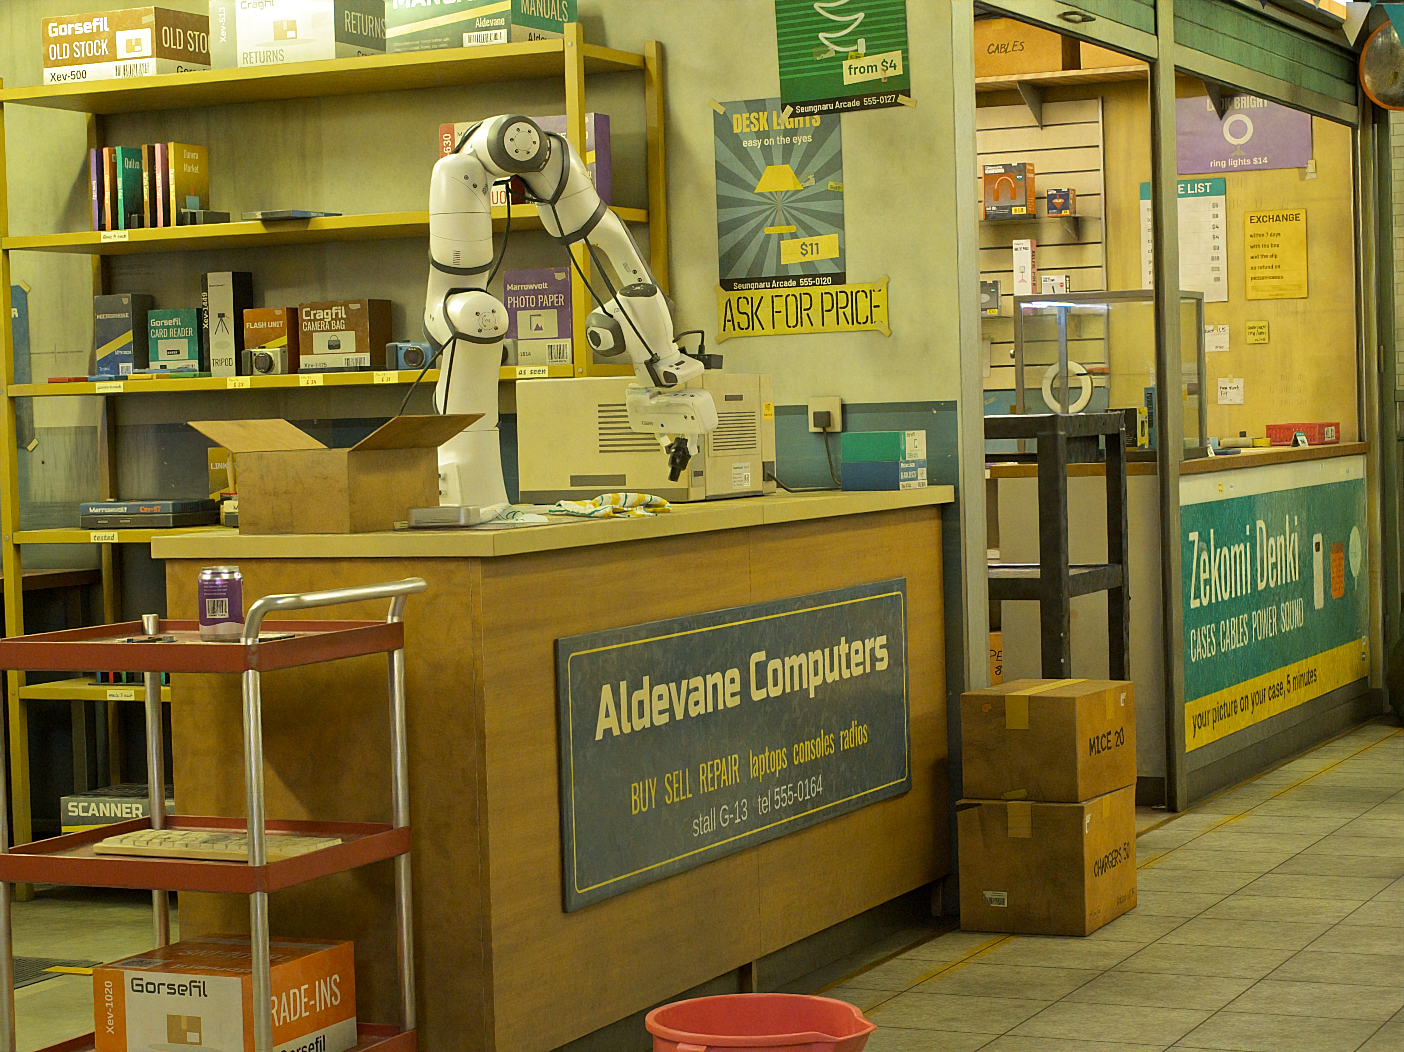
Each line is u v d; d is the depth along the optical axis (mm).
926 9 6251
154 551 4731
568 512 5110
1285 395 10006
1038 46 10017
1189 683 7925
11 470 6827
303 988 4339
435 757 4538
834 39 6341
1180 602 7799
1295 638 8977
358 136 6860
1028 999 5406
